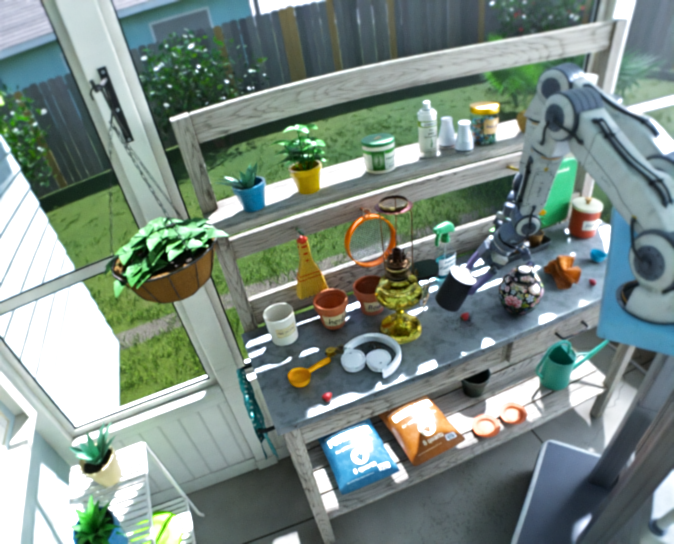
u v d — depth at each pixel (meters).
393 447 1.850
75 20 0.853
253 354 1.414
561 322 1.310
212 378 1.735
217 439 1.949
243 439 2.004
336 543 1.814
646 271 0.635
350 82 1.085
